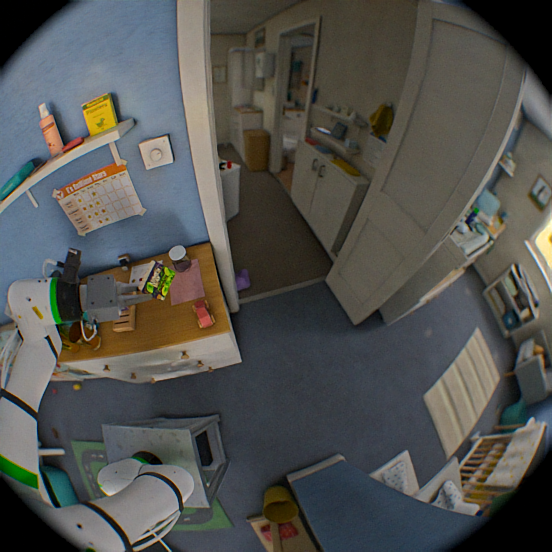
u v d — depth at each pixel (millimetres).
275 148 2373
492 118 190
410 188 668
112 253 664
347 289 1368
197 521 505
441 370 1144
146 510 121
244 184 2481
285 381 1176
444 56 183
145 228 646
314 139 1464
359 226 1056
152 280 433
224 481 749
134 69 230
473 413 820
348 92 879
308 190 1601
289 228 2000
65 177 351
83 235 534
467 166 383
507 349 1109
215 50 1827
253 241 1872
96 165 386
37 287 215
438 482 232
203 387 1123
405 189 694
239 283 1517
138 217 597
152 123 376
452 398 971
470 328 1347
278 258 1764
